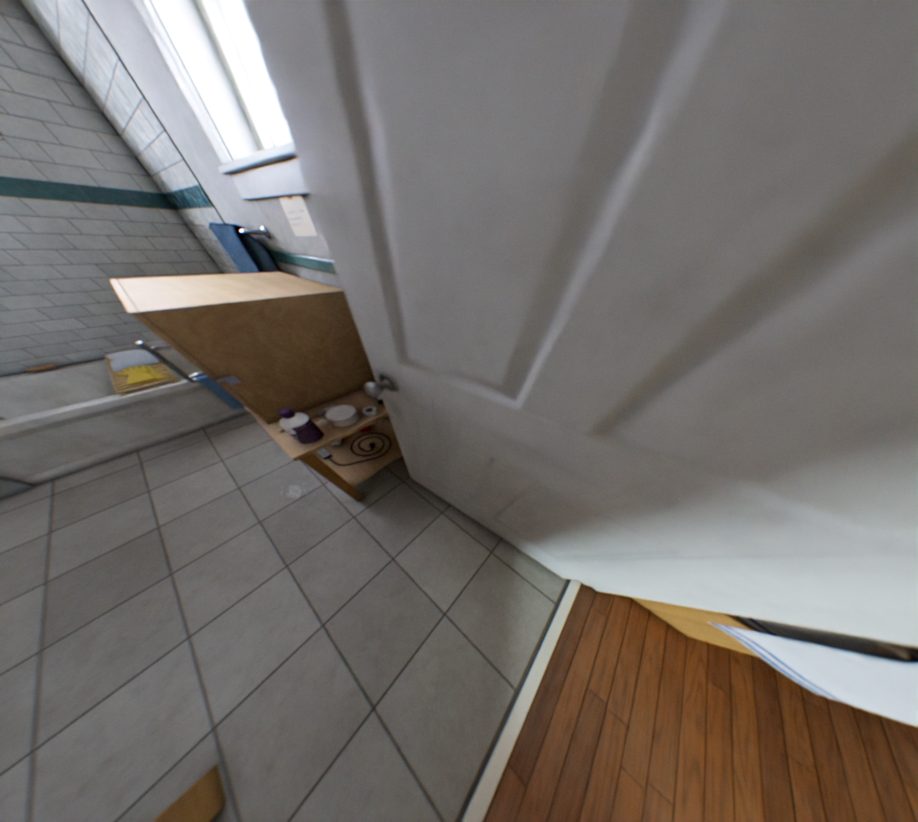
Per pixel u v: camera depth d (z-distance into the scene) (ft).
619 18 0.360
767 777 1.891
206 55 1.755
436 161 0.624
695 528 1.021
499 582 2.886
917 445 0.493
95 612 2.502
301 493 3.739
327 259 2.249
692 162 0.408
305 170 0.870
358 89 0.624
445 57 0.488
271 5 0.586
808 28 0.296
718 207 0.424
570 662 2.361
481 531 3.380
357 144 0.710
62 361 4.372
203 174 2.682
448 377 1.316
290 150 1.529
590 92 0.420
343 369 2.622
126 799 1.702
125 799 1.702
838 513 0.679
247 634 2.419
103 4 1.837
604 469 1.088
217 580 2.775
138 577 2.764
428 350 1.227
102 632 2.384
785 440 0.618
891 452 0.522
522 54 0.432
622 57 0.382
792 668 1.512
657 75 0.383
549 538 2.205
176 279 2.150
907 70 0.283
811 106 0.326
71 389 4.457
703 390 0.644
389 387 1.751
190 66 1.739
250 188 2.204
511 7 0.405
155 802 1.698
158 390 3.966
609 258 0.558
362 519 3.444
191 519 3.333
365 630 2.483
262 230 2.609
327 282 2.545
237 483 3.832
